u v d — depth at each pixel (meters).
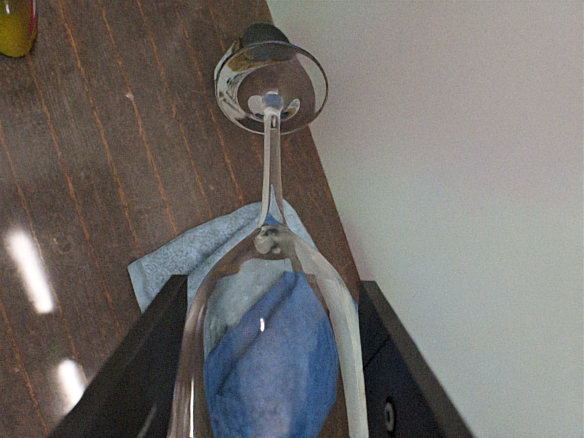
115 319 0.335
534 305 0.304
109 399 0.066
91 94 0.352
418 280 0.393
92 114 0.350
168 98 0.386
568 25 0.236
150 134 0.372
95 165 0.345
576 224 0.264
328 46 0.401
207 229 0.368
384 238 0.415
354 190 0.431
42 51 0.337
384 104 0.365
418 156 0.352
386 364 0.093
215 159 0.400
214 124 0.405
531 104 0.266
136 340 0.083
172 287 0.112
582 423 0.298
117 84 0.364
